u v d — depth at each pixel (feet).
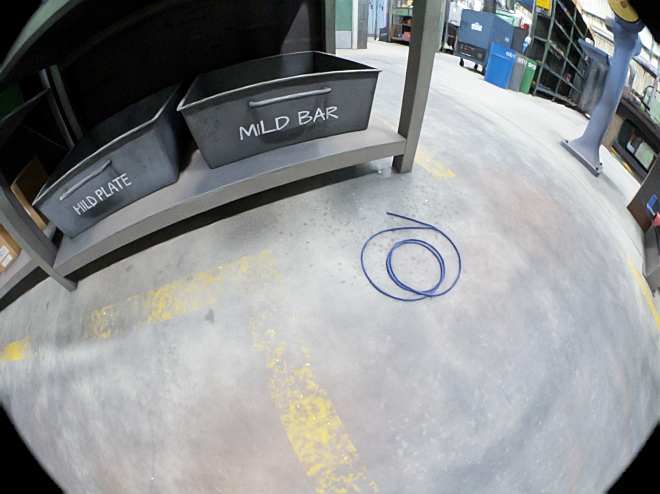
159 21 1.134
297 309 1.131
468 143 2.277
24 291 0.868
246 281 1.227
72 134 1.266
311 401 0.844
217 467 0.580
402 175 1.819
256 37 1.805
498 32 4.932
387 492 0.537
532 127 3.127
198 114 1.033
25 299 0.816
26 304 0.788
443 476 0.552
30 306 0.801
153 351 0.914
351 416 0.798
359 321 1.090
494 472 0.493
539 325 0.971
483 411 0.737
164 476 0.458
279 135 1.401
